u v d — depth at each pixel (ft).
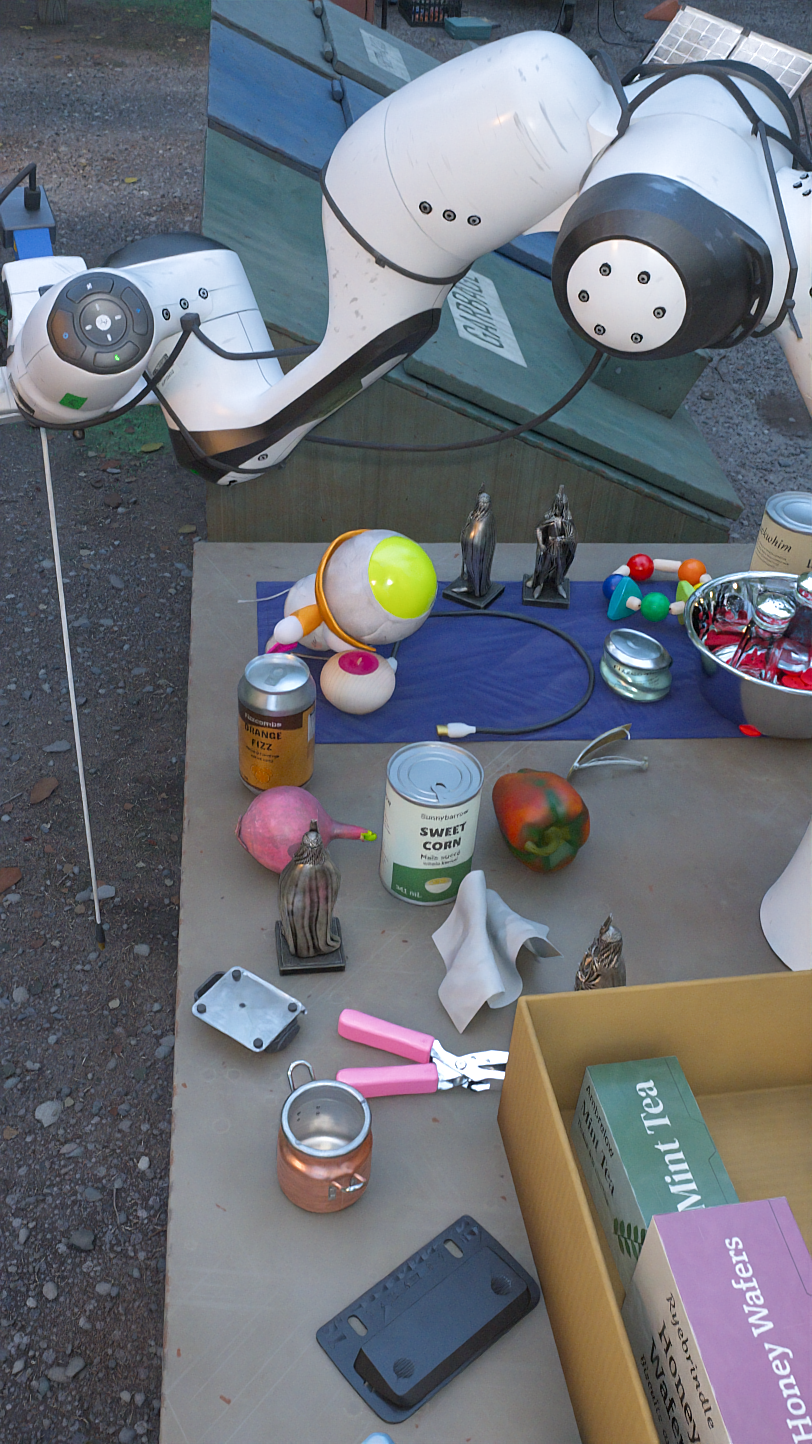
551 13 27.819
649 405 6.068
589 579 4.953
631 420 5.824
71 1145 6.542
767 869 3.811
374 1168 2.991
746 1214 2.314
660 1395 2.314
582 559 5.060
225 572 4.846
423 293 2.860
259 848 3.567
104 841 8.192
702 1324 2.157
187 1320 2.698
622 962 3.077
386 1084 3.106
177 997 3.335
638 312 2.400
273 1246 2.833
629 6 28.825
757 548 4.740
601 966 3.062
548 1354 2.687
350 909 3.597
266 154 6.716
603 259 2.372
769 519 4.633
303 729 3.760
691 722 4.313
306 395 3.096
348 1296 2.757
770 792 4.073
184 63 22.899
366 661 4.229
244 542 5.464
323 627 4.298
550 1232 2.690
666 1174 2.723
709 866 3.806
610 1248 2.849
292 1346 2.669
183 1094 3.113
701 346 2.482
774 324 2.491
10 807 8.375
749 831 3.931
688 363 5.958
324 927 3.368
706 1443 2.113
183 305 3.147
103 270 3.030
